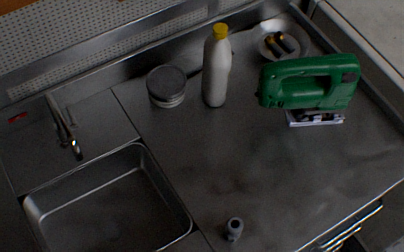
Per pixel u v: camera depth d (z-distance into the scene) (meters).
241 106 1.091
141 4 0.968
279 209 0.958
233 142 1.039
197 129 1.054
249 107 1.090
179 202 0.961
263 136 1.050
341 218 0.950
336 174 1.005
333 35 1.233
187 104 1.089
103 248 1.026
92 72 1.030
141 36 1.049
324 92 0.970
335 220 0.948
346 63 0.912
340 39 1.214
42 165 0.992
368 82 1.106
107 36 0.982
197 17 1.105
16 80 0.931
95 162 1.006
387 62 1.138
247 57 1.171
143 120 1.062
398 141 1.055
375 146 1.045
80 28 0.925
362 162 1.022
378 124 1.078
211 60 0.957
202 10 1.094
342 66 0.911
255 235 0.926
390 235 1.401
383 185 0.993
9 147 1.012
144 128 1.050
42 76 0.971
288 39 1.196
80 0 0.868
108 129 1.046
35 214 1.024
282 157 1.023
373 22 1.202
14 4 0.539
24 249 0.892
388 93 1.139
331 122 1.071
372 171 1.011
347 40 1.191
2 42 0.839
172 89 1.044
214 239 0.920
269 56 1.162
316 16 1.260
